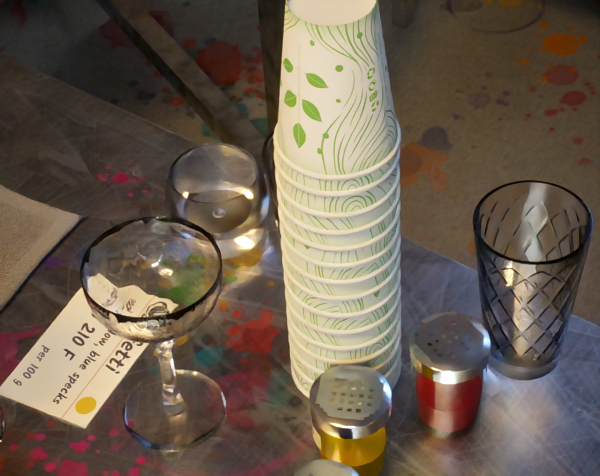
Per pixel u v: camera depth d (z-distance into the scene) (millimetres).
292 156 1015
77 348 1219
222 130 2582
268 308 1242
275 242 1290
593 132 2696
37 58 2885
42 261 1284
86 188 1342
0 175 1356
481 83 2793
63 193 1338
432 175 2640
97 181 1347
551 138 2690
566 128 2706
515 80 2795
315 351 1137
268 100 2359
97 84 2829
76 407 1180
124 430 1166
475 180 2628
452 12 2931
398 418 1165
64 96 1423
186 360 1209
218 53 2876
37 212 1317
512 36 2877
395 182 1049
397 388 1184
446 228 2556
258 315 1238
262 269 1271
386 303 1116
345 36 946
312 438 1155
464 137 2700
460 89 2784
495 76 2804
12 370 1209
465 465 1134
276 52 2264
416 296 1245
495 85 2788
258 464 1141
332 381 1088
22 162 1366
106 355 1214
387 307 1119
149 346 1220
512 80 2795
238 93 2799
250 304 1246
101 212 1321
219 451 1150
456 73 2814
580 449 1140
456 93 2777
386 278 1097
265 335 1224
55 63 2873
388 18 2926
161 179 1346
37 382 1198
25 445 1160
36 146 1379
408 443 1149
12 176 1355
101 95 2809
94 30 2934
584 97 2757
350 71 962
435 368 1095
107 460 1149
